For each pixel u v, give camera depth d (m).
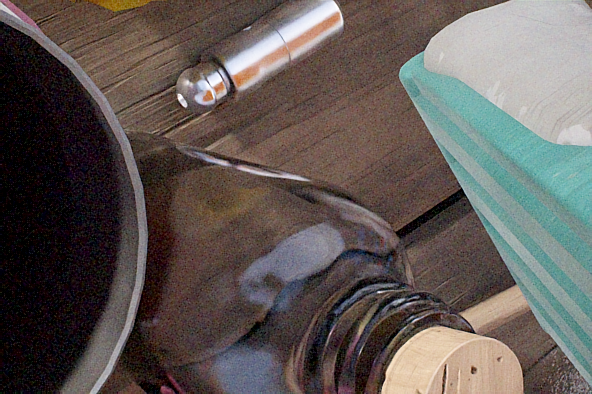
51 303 0.126
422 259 0.244
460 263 0.251
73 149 0.121
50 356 0.119
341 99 0.224
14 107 0.148
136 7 0.195
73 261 0.124
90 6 0.189
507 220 0.061
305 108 0.219
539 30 0.063
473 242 0.252
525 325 0.267
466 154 0.059
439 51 0.069
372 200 0.233
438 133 0.069
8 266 0.149
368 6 0.225
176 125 0.203
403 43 0.232
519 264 0.069
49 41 0.102
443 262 0.248
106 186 0.116
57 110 0.119
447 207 0.250
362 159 0.230
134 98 0.197
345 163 0.227
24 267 0.144
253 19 0.209
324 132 0.223
